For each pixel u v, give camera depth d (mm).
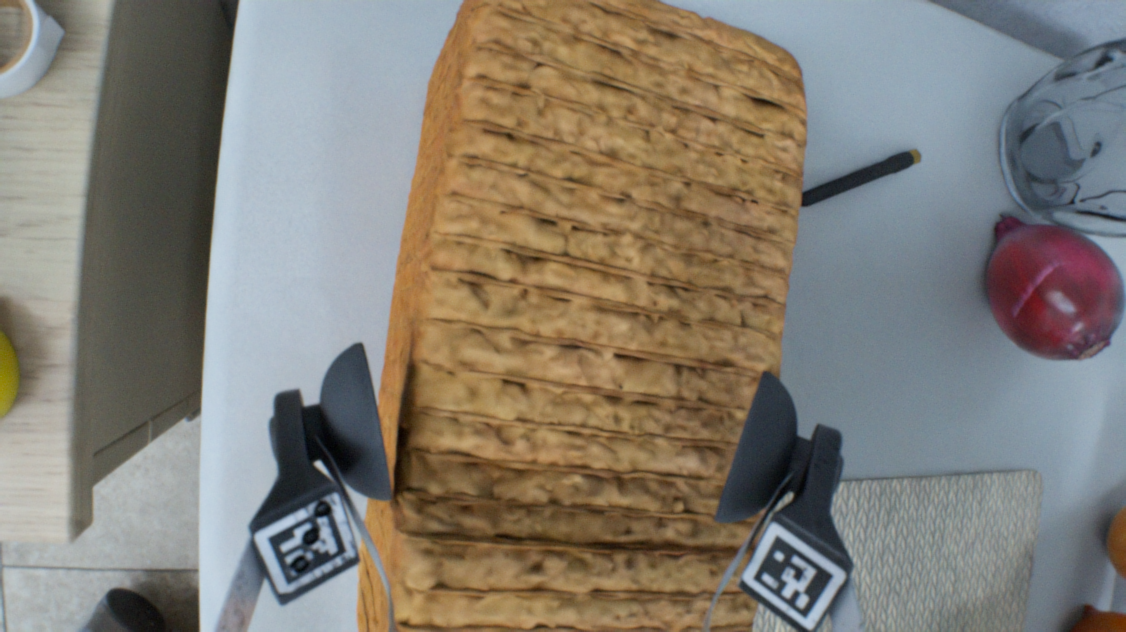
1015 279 336
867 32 345
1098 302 310
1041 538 403
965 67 373
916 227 357
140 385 354
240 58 240
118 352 312
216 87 498
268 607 243
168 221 394
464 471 159
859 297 342
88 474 270
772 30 322
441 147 183
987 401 379
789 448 151
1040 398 399
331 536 133
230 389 239
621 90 176
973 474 370
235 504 239
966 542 369
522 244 168
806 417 330
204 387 241
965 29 374
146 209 345
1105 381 428
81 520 261
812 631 131
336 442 146
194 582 876
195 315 496
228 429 238
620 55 177
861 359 342
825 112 334
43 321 247
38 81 244
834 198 336
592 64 173
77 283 253
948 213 366
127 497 847
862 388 343
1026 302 330
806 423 330
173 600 866
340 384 148
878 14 348
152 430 391
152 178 351
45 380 247
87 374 267
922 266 358
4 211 241
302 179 247
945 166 365
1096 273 312
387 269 259
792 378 326
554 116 168
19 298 244
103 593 832
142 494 854
